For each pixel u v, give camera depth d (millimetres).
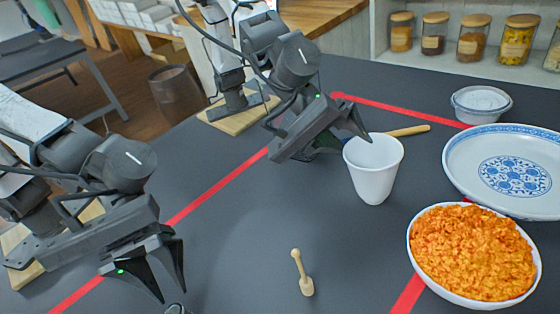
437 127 709
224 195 679
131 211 340
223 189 694
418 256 411
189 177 752
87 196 347
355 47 1564
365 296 454
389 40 1493
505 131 606
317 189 636
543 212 478
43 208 641
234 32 531
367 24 1568
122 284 556
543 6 1147
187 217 650
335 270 494
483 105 682
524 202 497
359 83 935
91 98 3726
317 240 543
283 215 602
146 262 473
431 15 1295
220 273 532
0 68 2604
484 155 589
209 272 538
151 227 404
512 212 458
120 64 4537
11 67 2558
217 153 805
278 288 490
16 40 3463
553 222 484
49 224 654
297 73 419
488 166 567
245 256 548
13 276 606
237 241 577
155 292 449
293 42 424
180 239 478
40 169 410
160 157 845
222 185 705
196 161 797
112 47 5375
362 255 505
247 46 488
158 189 741
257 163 741
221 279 523
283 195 643
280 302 473
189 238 606
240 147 805
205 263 554
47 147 414
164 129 2786
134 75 4052
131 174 383
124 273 405
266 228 586
